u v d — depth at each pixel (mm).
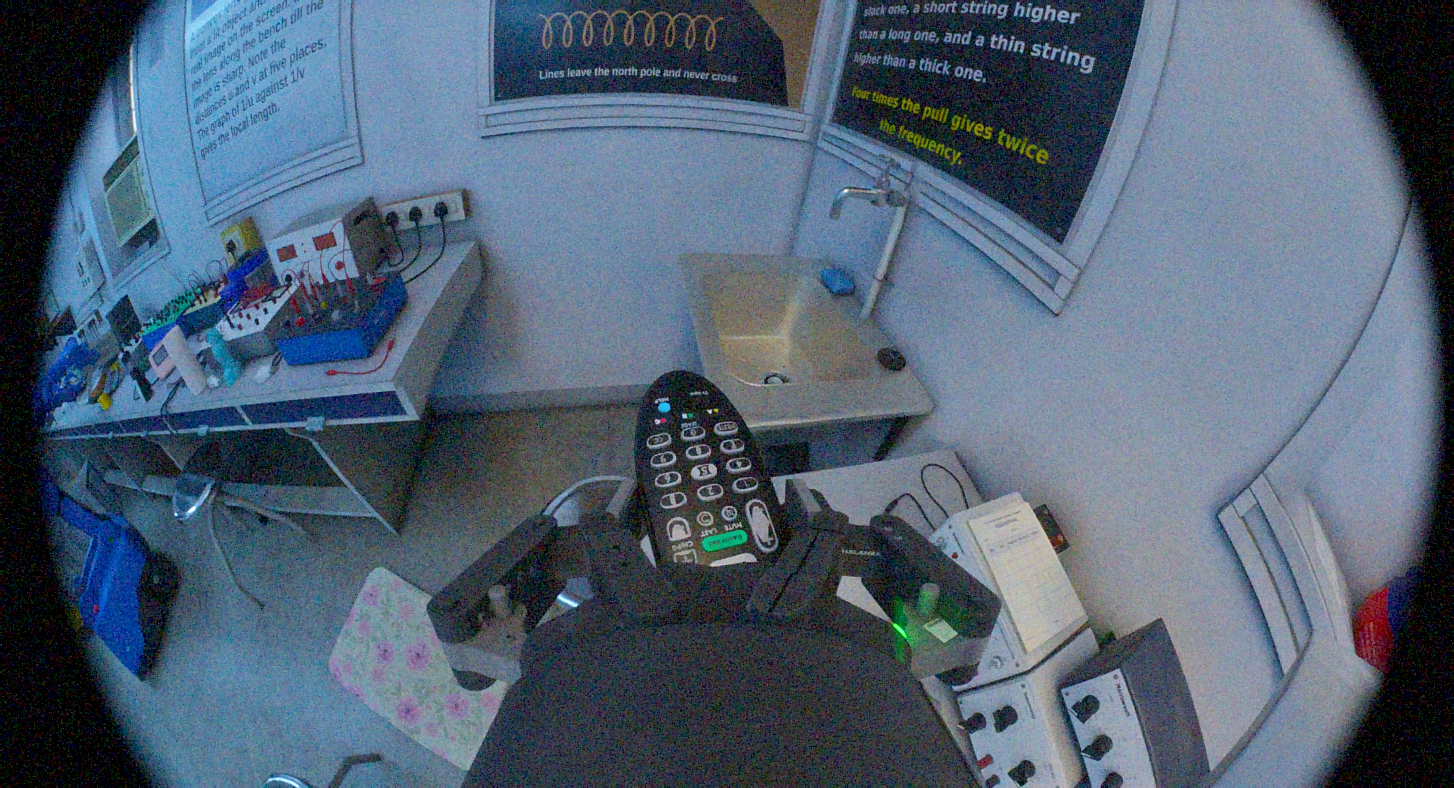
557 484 1254
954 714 316
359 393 530
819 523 124
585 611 77
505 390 1366
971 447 587
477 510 1120
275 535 771
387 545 939
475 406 1379
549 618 938
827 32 754
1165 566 248
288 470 965
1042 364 444
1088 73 259
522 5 549
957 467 587
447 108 670
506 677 66
